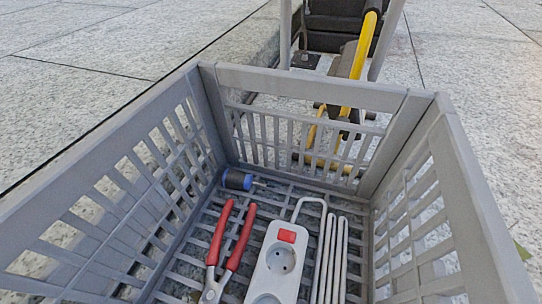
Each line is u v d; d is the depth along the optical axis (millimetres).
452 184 149
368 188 331
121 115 191
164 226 273
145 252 311
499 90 593
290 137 306
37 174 297
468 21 999
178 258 296
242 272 295
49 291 159
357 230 331
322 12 713
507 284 97
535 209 349
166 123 369
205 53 570
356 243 304
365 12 256
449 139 165
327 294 255
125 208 210
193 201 337
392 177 270
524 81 622
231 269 272
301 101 576
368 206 344
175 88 237
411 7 1180
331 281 265
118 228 205
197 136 300
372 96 221
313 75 233
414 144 226
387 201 273
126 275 228
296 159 422
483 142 456
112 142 180
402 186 240
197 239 313
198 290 281
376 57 444
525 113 521
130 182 215
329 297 253
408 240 198
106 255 201
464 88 604
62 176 150
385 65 709
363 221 328
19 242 134
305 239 270
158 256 281
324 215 327
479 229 118
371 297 252
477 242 117
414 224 198
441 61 722
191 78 259
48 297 165
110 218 196
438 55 754
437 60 728
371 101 225
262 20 758
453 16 1055
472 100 563
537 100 557
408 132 238
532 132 474
